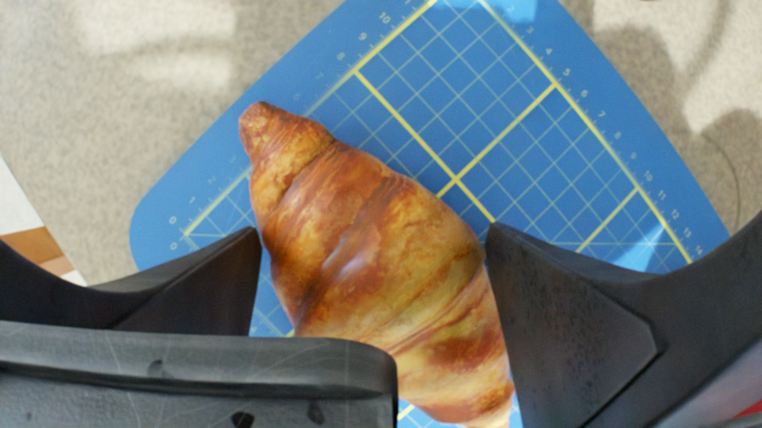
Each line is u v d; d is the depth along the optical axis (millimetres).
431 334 145
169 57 169
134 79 169
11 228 1042
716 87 182
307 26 171
